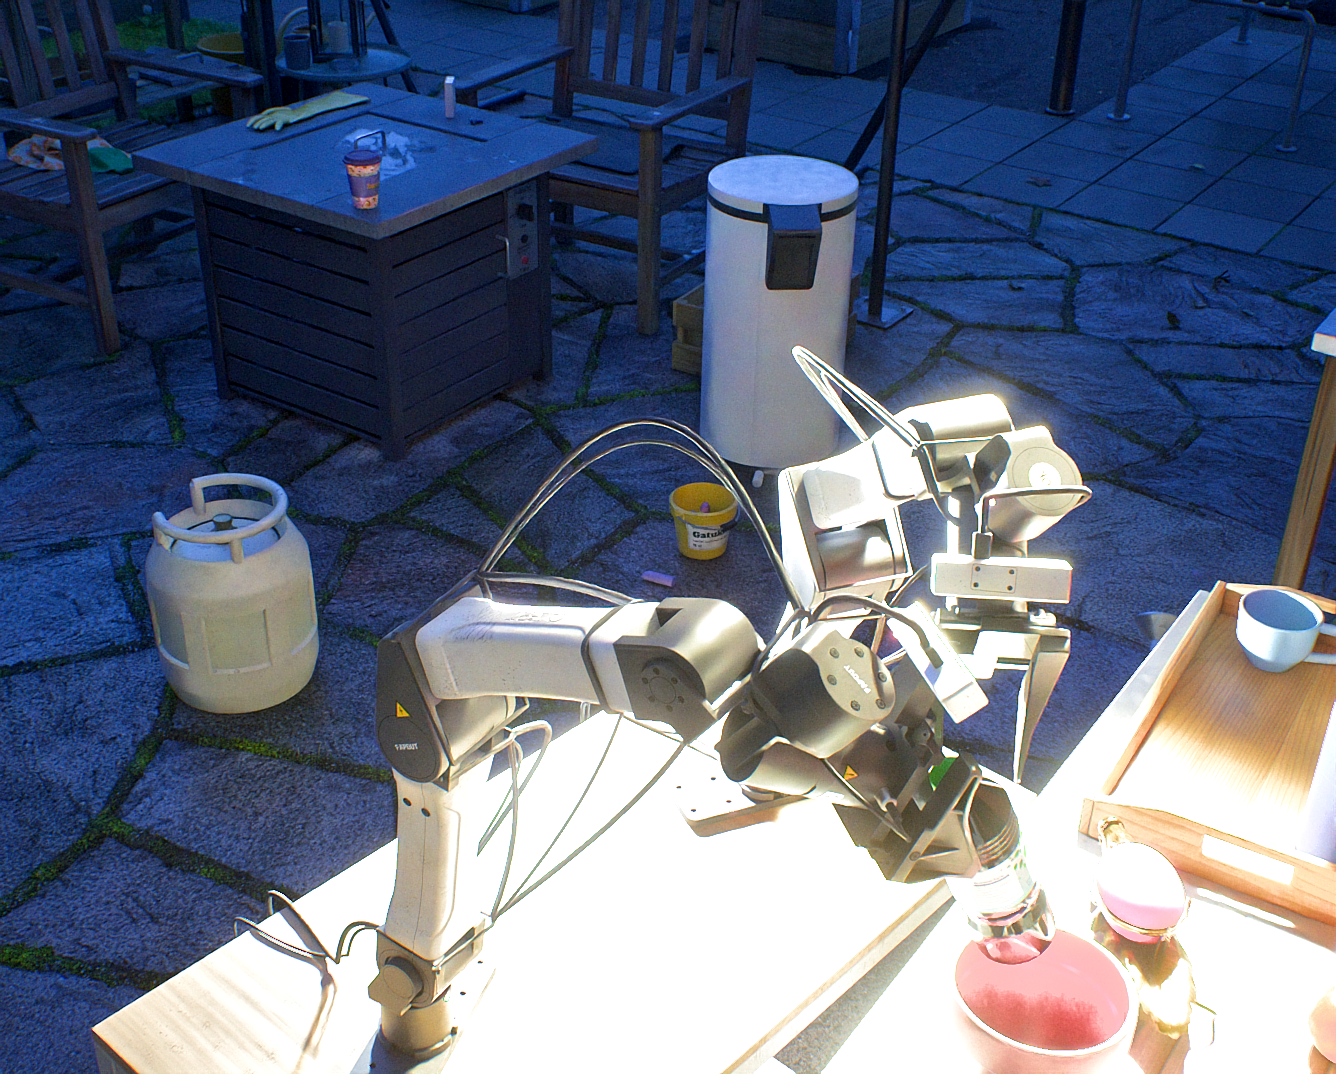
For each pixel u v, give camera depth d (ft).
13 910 8.778
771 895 5.291
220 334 13.762
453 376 13.454
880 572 4.769
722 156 15.720
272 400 13.773
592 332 15.458
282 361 13.469
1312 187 19.490
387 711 3.928
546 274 14.060
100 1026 4.770
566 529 12.317
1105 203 18.860
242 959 5.007
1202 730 5.633
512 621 3.736
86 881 8.973
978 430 4.024
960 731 10.276
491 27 25.339
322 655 10.852
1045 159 20.229
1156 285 16.747
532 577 3.905
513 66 15.780
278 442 13.435
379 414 13.049
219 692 10.130
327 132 13.593
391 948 4.437
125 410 13.873
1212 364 15.099
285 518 10.252
